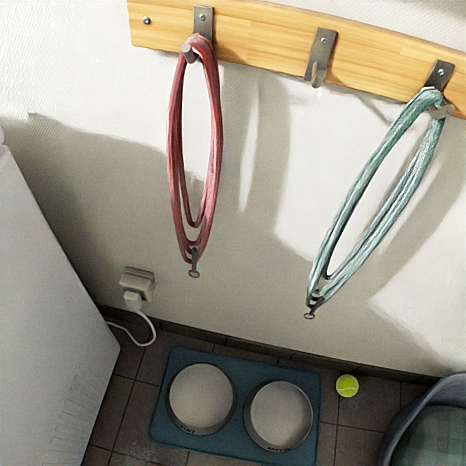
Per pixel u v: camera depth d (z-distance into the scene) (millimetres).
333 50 300
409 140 375
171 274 760
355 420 971
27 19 339
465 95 302
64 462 700
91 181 552
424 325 725
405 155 393
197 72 363
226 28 303
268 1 288
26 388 506
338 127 383
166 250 680
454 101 310
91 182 554
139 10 302
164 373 992
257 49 314
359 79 316
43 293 515
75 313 644
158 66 365
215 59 314
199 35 300
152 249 688
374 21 284
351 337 847
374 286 636
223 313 878
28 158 535
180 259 698
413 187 364
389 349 868
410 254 538
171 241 650
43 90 418
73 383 690
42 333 532
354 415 979
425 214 461
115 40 347
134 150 477
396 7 270
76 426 743
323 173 443
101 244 716
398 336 794
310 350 976
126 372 991
